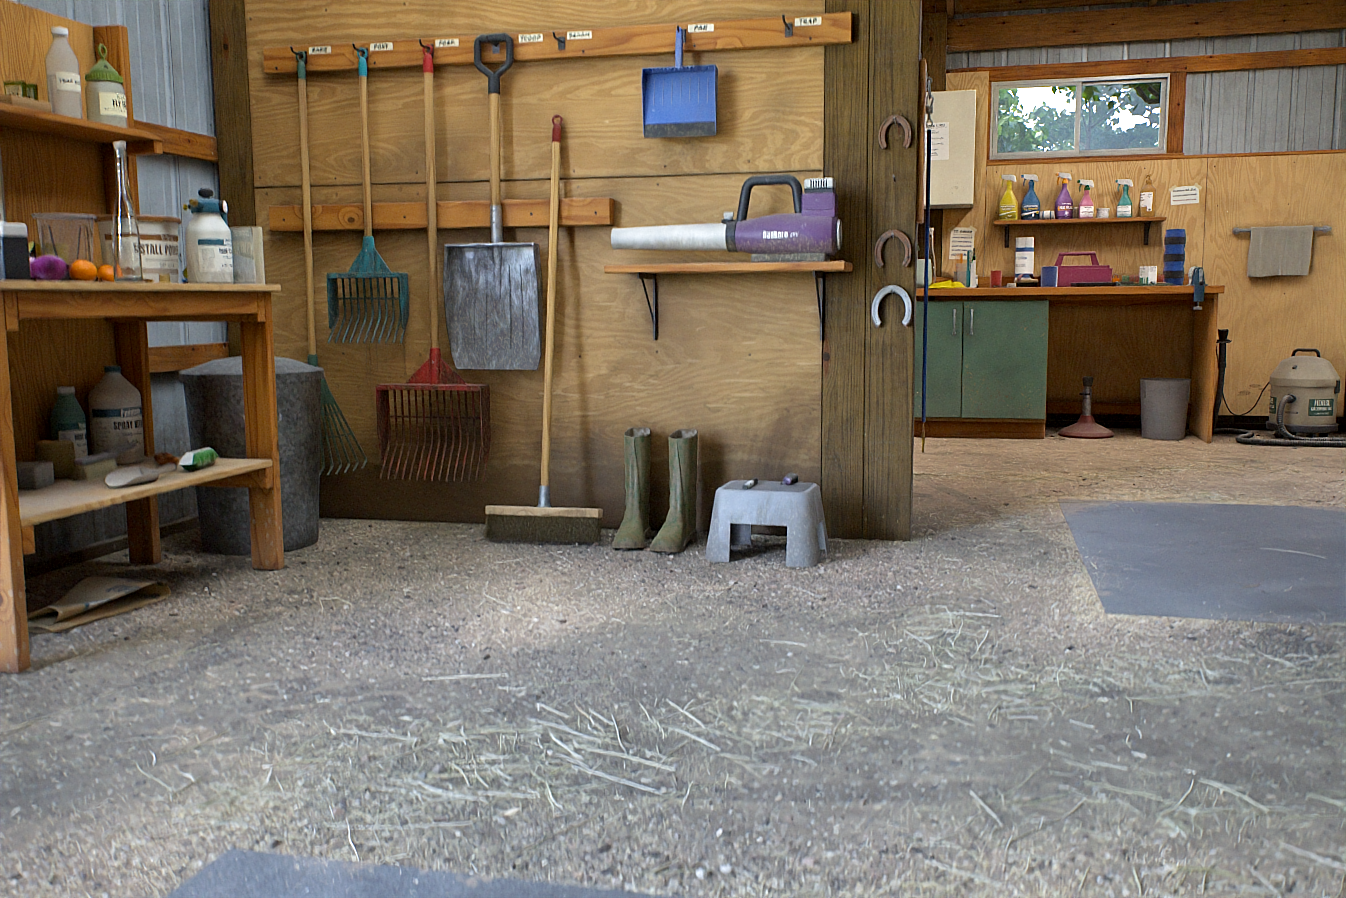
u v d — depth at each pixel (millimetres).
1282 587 3419
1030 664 2727
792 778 2096
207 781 2107
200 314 3328
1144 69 7180
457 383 4295
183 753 2237
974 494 5049
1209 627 3026
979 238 7377
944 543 4063
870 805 1984
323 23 4345
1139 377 7261
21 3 3633
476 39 4146
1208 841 1851
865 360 4045
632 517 4075
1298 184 6940
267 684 2628
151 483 3218
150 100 4196
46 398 3490
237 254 3588
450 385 4234
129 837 1894
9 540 2684
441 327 4380
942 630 3004
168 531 4273
